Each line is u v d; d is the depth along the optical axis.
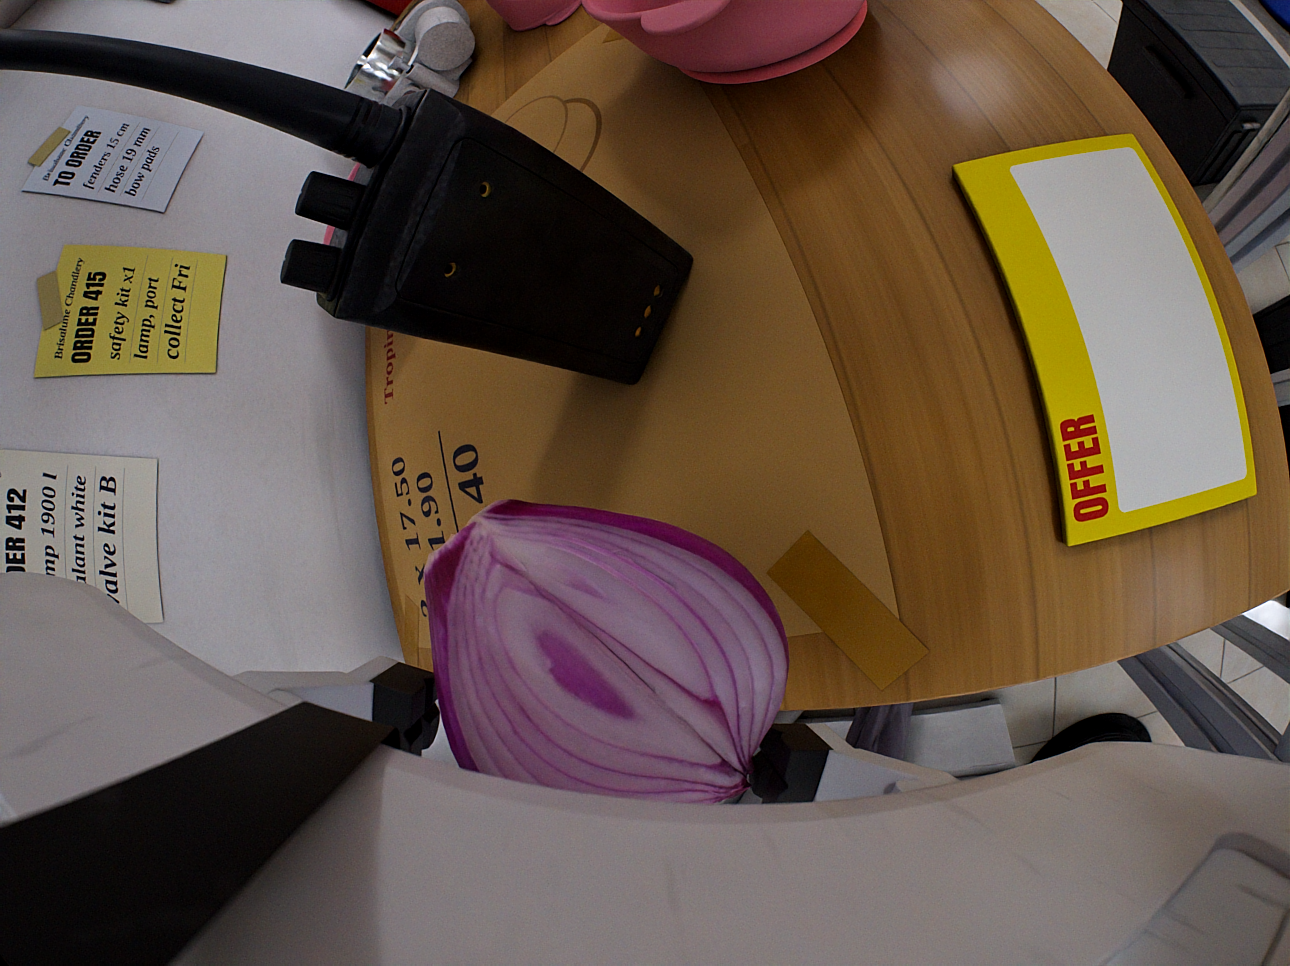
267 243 0.254
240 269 0.234
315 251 0.073
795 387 0.135
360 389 0.321
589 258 0.115
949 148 0.101
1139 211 0.064
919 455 0.115
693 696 0.080
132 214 0.145
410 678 0.074
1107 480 0.080
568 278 0.114
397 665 0.078
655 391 0.163
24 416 0.085
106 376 0.142
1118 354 0.076
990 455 0.103
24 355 0.082
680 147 0.155
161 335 0.178
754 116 0.137
